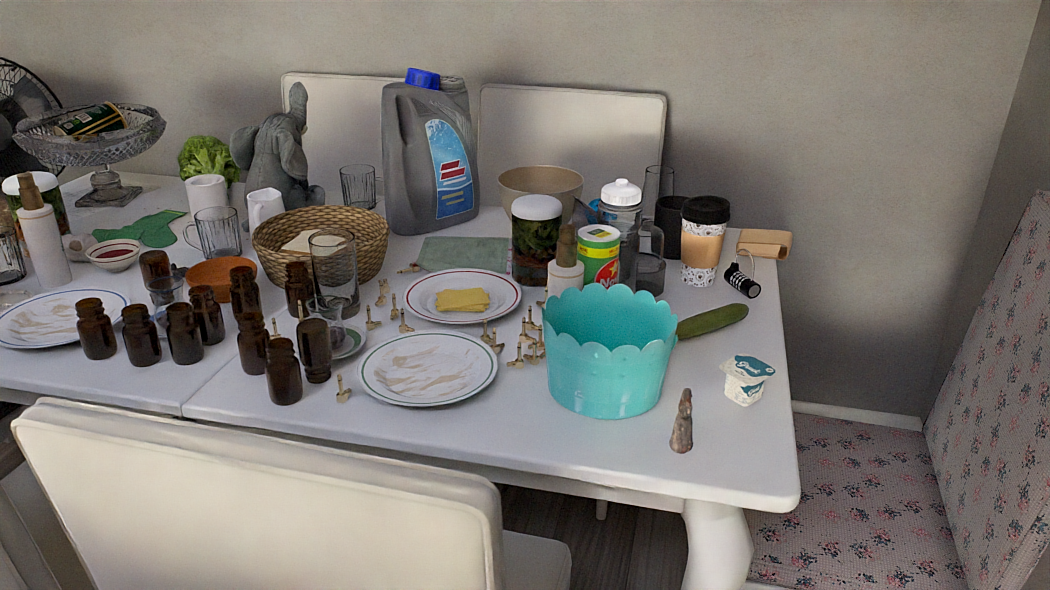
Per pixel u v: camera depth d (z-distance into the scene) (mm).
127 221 1734
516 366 1205
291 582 760
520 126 2027
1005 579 1146
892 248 2066
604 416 1089
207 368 1206
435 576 700
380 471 677
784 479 986
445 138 1618
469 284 1449
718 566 1061
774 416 1104
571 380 1082
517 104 2012
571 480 1106
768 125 2000
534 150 2037
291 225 1567
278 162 1684
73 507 794
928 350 2168
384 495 664
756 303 1407
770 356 1247
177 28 2264
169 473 717
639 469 1001
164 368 1205
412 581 711
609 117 1964
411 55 2137
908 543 1294
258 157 1681
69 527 822
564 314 1187
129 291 1434
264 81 2274
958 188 1962
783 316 2223
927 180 1970
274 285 1459
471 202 1726
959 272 2053
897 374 2221
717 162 2072
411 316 1356
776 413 1111
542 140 2023
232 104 2331
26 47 2409
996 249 1836
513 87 2006
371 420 1090
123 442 720
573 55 2036
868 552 1276
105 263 1469
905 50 1852
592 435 1063
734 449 1038
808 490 1401
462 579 692
